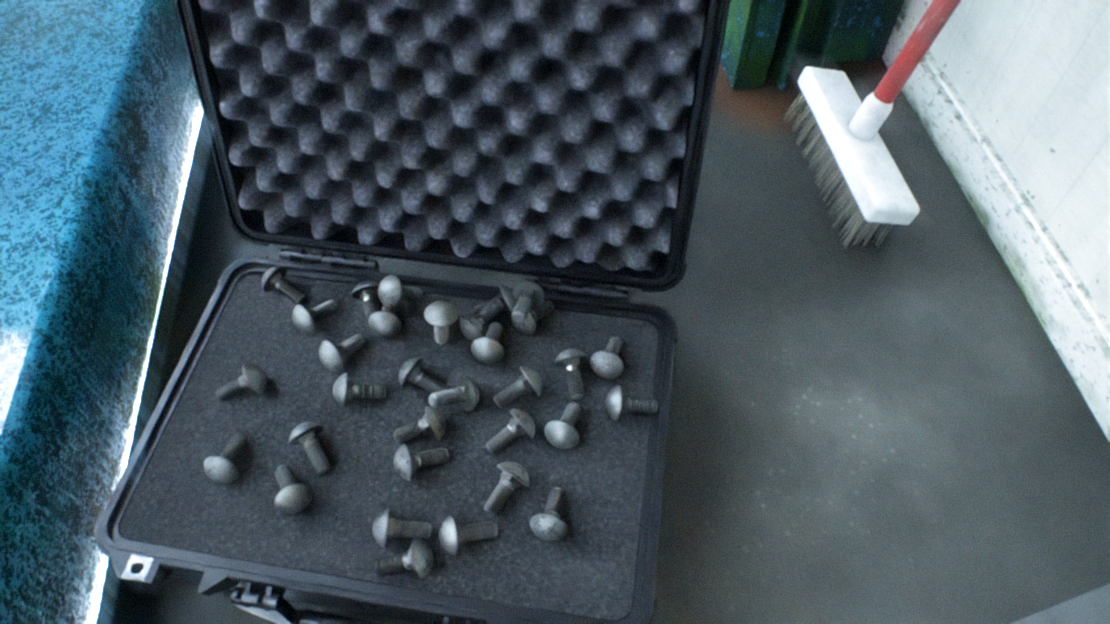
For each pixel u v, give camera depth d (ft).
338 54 2.201
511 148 2.329
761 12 3.466
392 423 2.285
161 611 2.342
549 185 2.379
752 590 2.392
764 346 2.926
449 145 2.315
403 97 2.236
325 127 2.299
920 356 2.902
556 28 2.061
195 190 3.396
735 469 2.631
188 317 2.993
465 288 2.555
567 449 2.238
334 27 2.142
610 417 2.268
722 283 3.102
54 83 2.913
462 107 2.220
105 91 2.882
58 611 2.150
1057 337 2.905
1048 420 2.742
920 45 2.823
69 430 2.311
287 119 2.314
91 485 2.402
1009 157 3.174
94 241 2.565
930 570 2.427
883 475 2.619
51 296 2.319
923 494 2.578
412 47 2.122
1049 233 2.973
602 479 2.184
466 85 2.247
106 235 2.653
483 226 2.483
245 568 2.007
